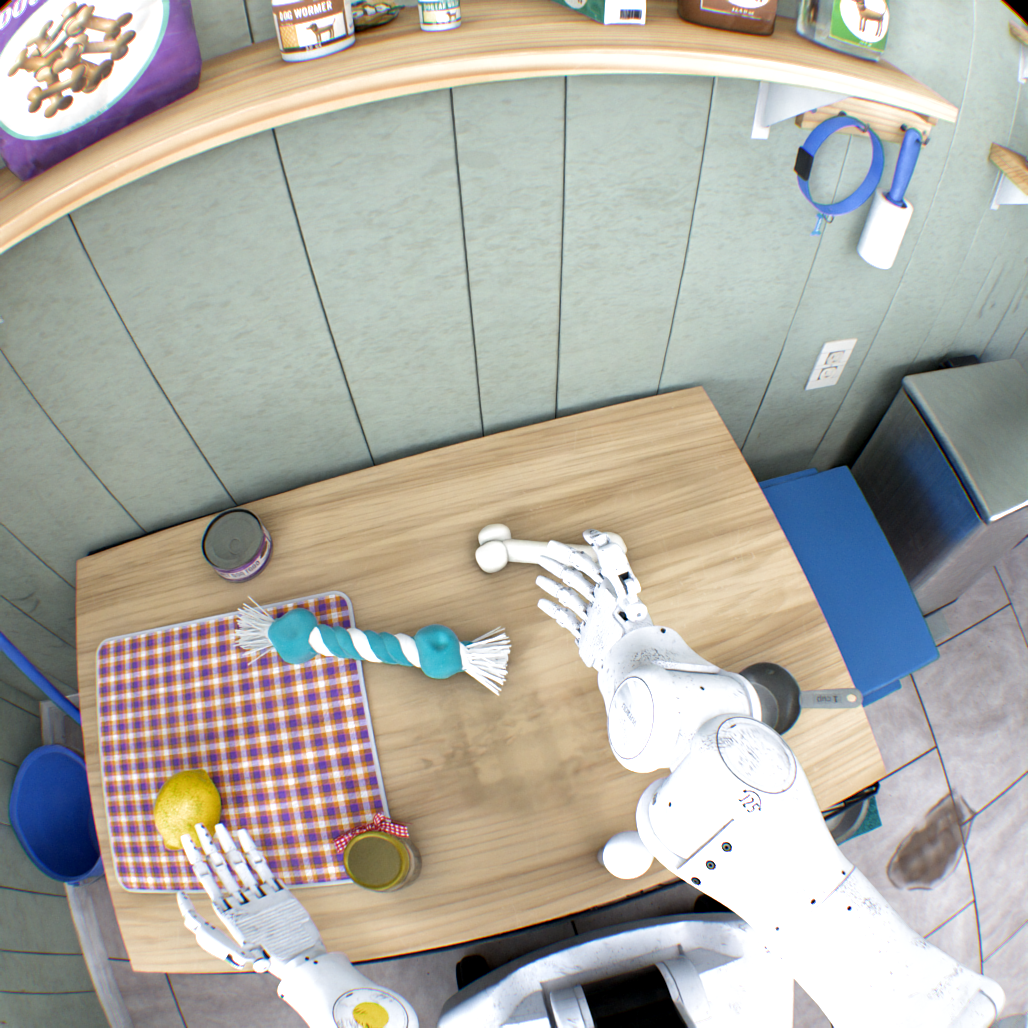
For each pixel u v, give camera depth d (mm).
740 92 491
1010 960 873
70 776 1122
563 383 845
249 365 662
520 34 299
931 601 1208
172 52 251
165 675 703
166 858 596
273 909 496
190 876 588
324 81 271
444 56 278
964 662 1313
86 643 726
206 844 531
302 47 285
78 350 549
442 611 741
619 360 832
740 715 412
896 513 1062
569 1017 669
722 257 703
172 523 855
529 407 870
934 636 1287
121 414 650
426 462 836
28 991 646
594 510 796
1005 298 878
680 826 391
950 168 589
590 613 610
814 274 758
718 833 377
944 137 537
